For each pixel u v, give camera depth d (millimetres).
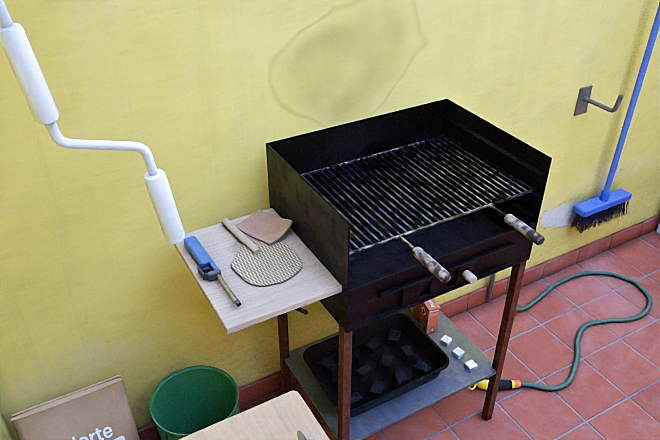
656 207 2831
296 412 1148
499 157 1645
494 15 1790
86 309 1602
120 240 1551
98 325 1644
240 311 1307
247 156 1613
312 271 1416
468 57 1821
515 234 1570
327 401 1802
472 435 1983
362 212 1771
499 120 2021
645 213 2808
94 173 1431
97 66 1317
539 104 2080
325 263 1425
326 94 1639
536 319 2419
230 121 1538
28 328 1546
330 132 1626
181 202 1584
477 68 1860
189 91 1447
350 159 1706
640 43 2185
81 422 1572
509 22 1832
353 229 1703
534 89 2031
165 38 1359
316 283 1381
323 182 1699
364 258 1597
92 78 1325
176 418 1869
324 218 1359
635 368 2215
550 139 2202
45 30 1234
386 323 2011
